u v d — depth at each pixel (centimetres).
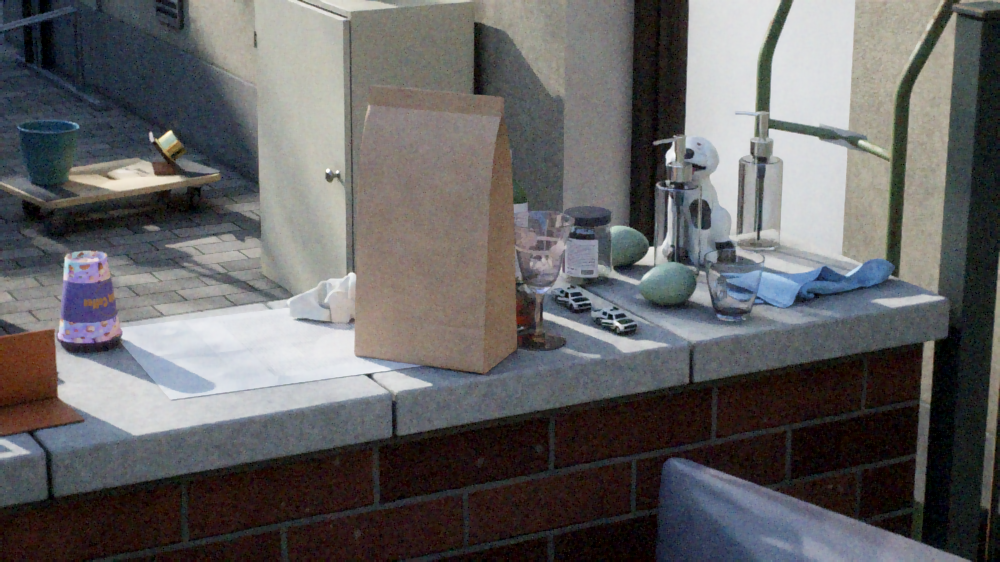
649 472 288.4
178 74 752.5
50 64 888.9
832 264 318.0
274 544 263.9
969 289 303.2
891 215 357.6
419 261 269.4
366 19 531.9
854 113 417.1
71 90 832.1
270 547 263.7
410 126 268.7
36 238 634.8
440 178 266.8
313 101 552.0
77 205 671.7
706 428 291.1
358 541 269.5
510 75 539.2
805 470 301.3
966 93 297.2
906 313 298.8
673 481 266.7
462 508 275.6
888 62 405.9
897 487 310.3
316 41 545.3
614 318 286.1
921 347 305.7
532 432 277.8
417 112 269.0
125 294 581.6
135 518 254.1
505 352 275.7
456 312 268.9
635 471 287.2
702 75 563.9
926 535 317.7
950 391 308.5
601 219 304.3
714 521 259.0
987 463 393.5
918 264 405.7
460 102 266.7
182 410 256.5
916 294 303.7
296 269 577.0
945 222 304.7
